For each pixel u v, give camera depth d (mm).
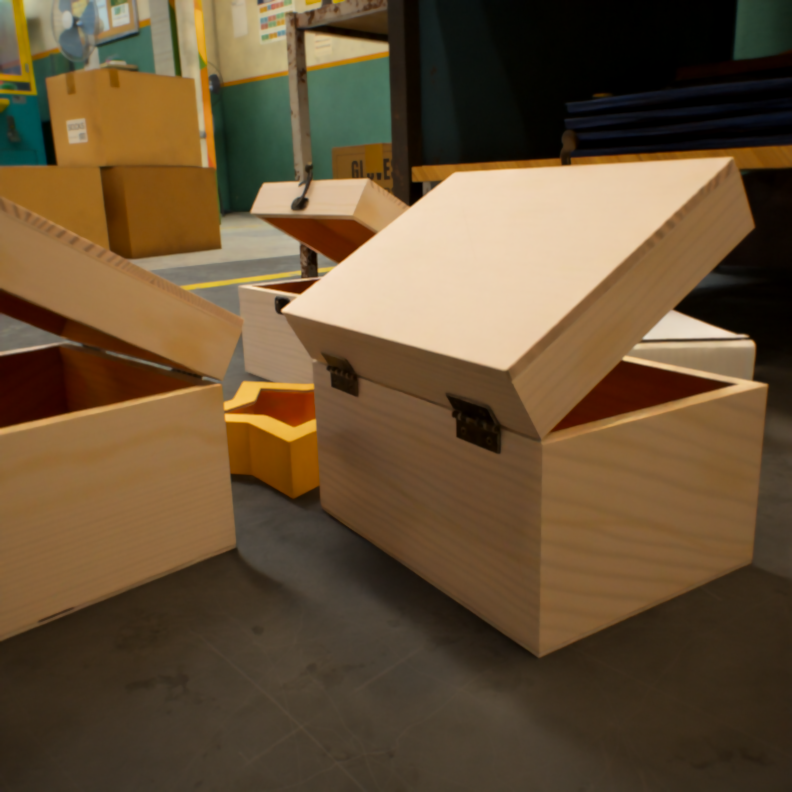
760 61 1284
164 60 4500
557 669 327
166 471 408
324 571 417
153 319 390
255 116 7228
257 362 855
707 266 344
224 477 435
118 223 2464
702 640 344
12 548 359
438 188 493
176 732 297
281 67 6855
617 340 322
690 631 351
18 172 2160
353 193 708
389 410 406
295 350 781
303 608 381
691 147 790
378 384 412
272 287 875
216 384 423
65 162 2549
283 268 2028
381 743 287
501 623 353
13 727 303
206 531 432
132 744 291
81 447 374
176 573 421
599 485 334
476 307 343
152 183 2504
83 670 338
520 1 1104
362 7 1298
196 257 2461
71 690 325
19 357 533
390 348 365
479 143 1086
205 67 4589
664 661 330
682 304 1245
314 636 357
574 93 1236
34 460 359
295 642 353
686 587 383
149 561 410
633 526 352
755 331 1013
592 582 344
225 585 406
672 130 802
